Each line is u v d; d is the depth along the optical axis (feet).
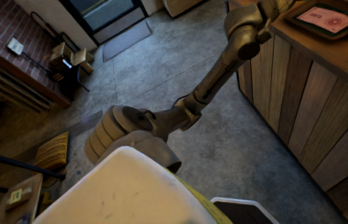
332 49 1.703
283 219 3.446
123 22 10.397
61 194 5.890
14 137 9.043
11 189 5.880
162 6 10.309
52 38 9.168
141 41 9.262
